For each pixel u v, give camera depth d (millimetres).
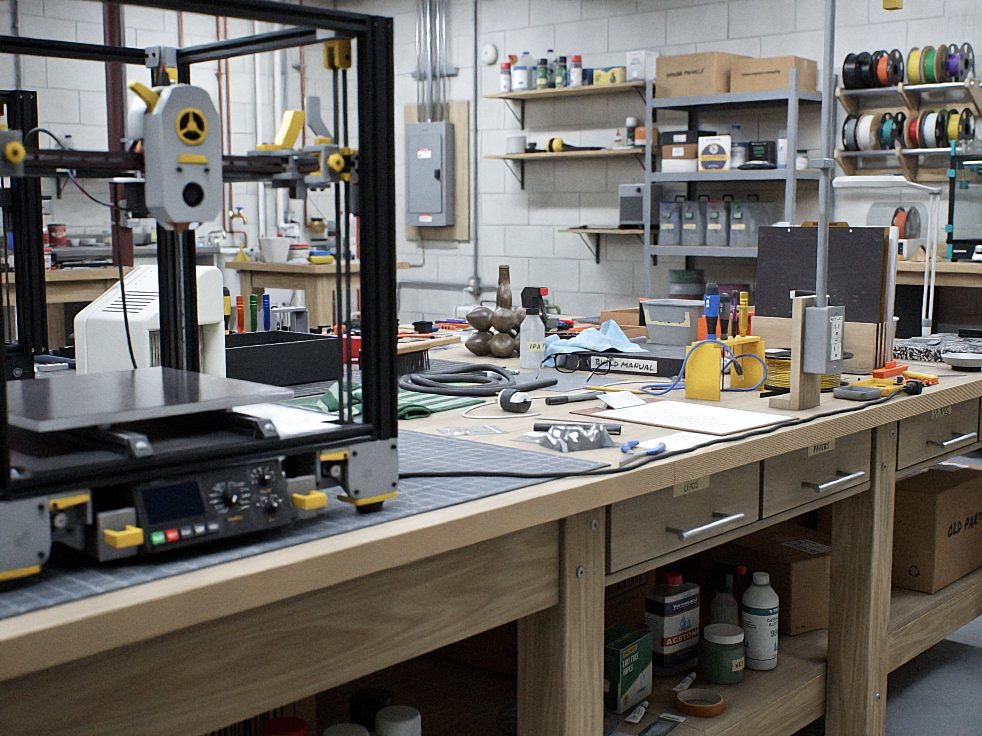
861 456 2313
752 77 6263
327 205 8954
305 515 1367
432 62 8185
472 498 1514
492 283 8083
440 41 8193
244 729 1885
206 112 1289
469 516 1444
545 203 7721
